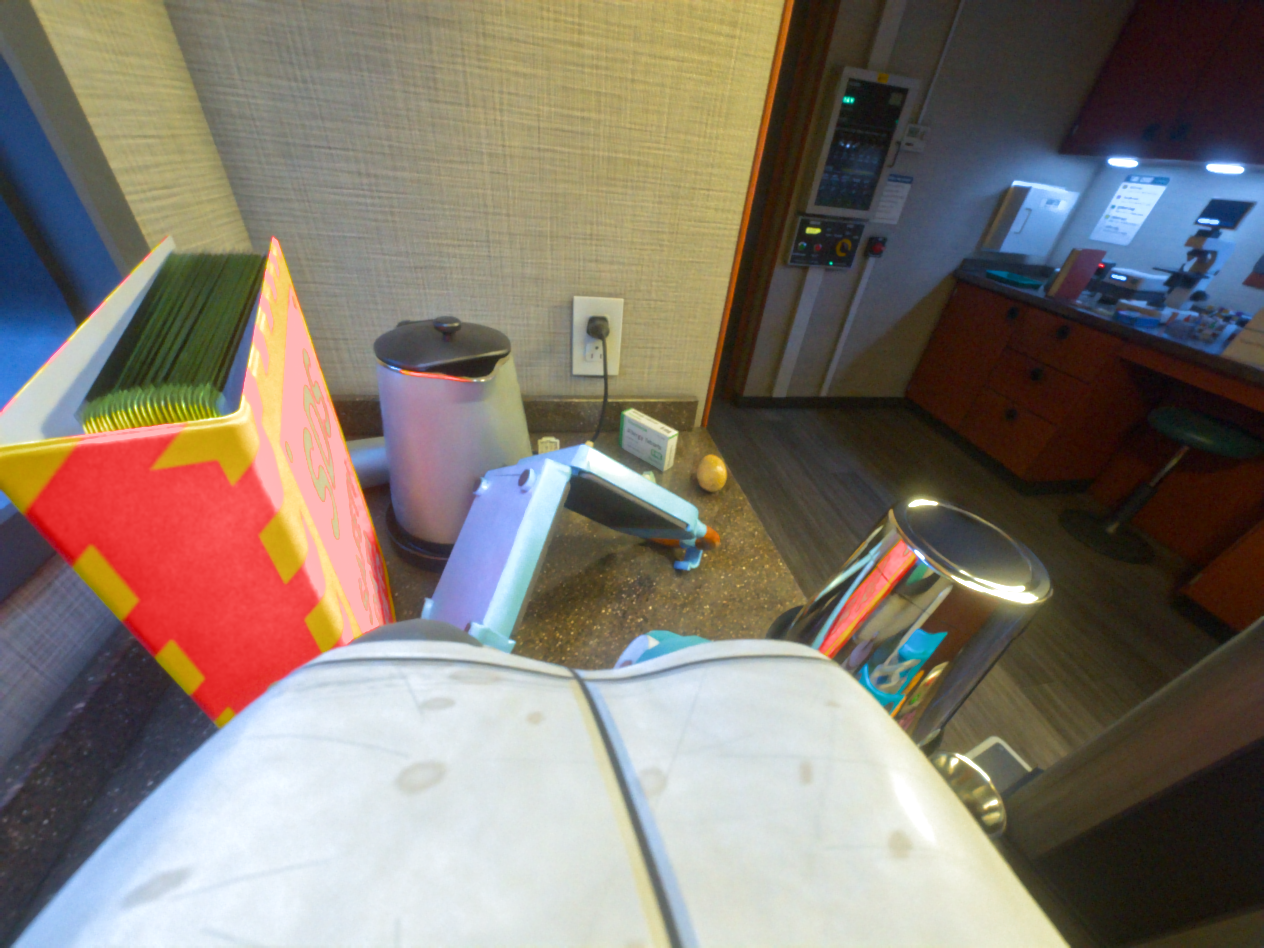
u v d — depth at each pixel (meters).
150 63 0.396
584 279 0.625
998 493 2.443
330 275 0.563
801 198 2.236
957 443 2.813
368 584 0.301
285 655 0.182
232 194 0.499
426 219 0.549
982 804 0.251
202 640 0.161
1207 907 0.668
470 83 0.486
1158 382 2.131
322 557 0.184
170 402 0.149
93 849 0.284
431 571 0.485
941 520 0.194
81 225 0.333
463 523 0.463
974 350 2.594
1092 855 0.789
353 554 0.269
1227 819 0.633
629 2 0.474
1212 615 1.765
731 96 0.538
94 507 0.125
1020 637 1.670
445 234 0.562
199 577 0.149
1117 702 1.495
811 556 1.898
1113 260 2.435
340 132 0.488
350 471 0.373
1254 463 1.932
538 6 0.463
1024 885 0.865
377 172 0.514
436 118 0.497
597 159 0.548
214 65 0.442
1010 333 2.394
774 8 0.500
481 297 0.612
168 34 0.418
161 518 0.135
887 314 2.748
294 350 0.250
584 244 0.599
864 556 0.199
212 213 0.466
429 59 0.469
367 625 0.252
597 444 0.719
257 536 0.151
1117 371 2.034
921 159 2.272
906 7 1.910
